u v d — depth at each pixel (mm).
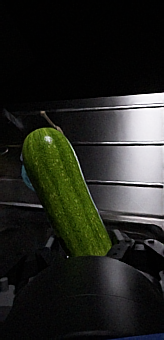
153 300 63
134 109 508
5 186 554
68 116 557
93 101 547
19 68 1780
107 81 1549
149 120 490
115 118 516
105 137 510
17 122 601
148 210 438
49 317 51
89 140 520
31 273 158
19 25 1870
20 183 544
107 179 481
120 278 69
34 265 159
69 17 1837
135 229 348
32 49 1862
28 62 1764
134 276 75
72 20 1817
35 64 1803
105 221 365
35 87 1733
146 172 460
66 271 73
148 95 508
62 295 59
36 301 61
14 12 2072
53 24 1871
